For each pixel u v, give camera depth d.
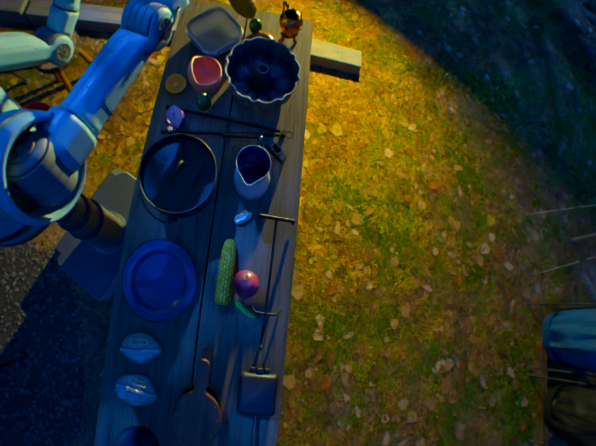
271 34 1.170
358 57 2.054
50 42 0.854
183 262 0.927
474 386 1.754
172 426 0.837
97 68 0.589
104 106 0.604
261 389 0.862
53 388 1.461
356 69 2.070
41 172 0.511
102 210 1.211
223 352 0.903
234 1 0.949
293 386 1.630
